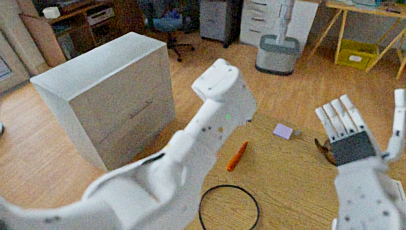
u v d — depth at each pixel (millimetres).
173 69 2692
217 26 3042
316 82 2550
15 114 2067
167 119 1961
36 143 1823
